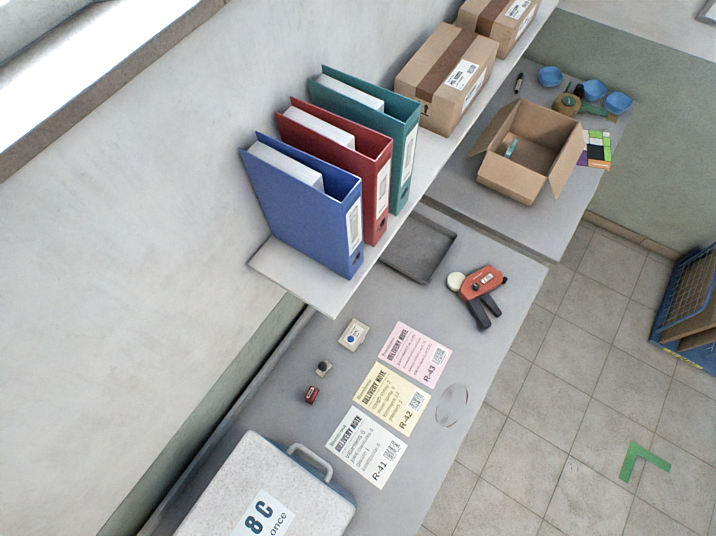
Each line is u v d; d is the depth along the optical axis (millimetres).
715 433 2140
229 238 859
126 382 799
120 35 485
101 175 538
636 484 2042
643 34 1748
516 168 1550
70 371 660
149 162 592
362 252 911
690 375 2269
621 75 1919
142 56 485
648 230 2507
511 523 1975
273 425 1331
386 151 727
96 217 562
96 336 671
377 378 1391
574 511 1994
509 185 1583
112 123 515
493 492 2032
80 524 908
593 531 1958
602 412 2190
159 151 598
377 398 1363
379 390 1374
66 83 451
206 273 850
